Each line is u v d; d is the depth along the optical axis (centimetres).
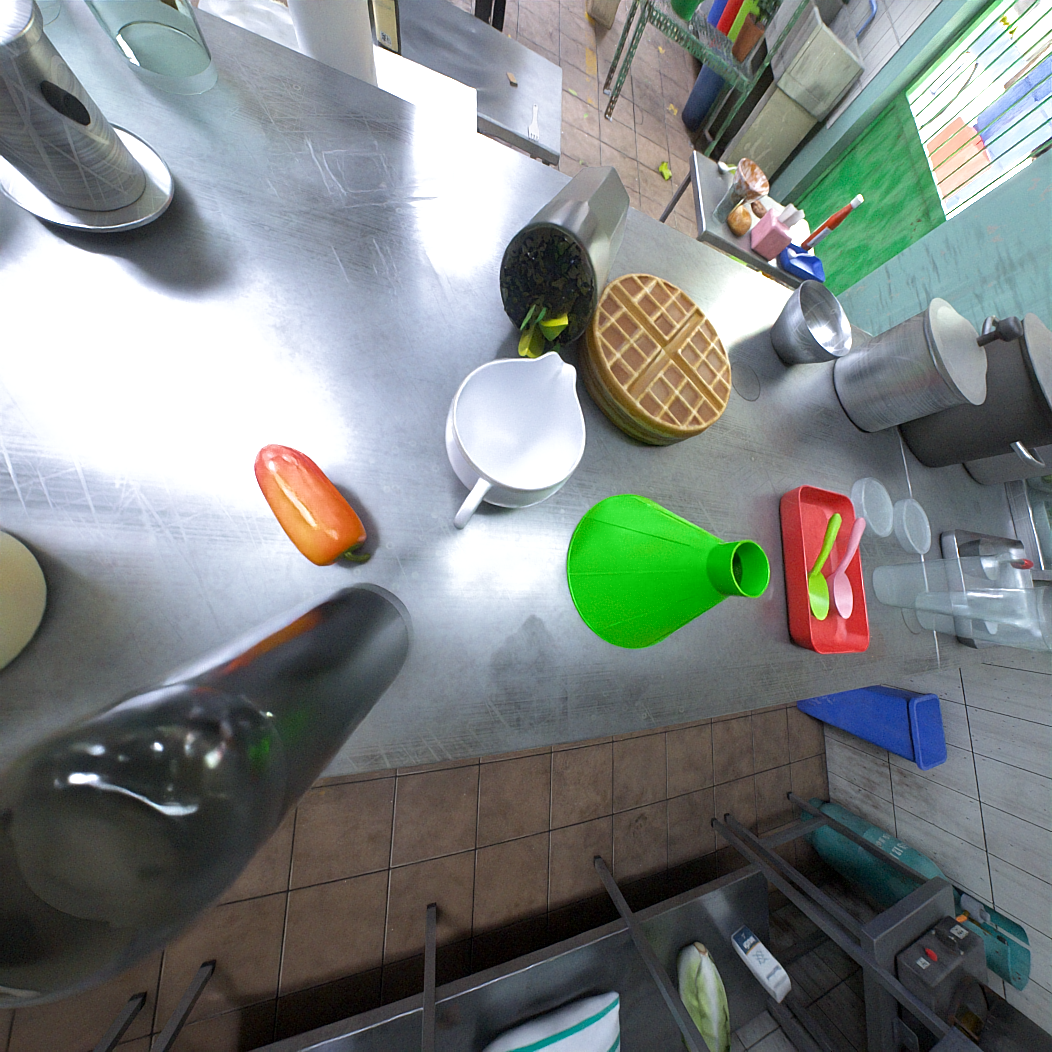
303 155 21.3
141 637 14.9
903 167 140.9
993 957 85.4
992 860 99.3
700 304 33.4
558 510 23.7
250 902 74.3
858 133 157.5
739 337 34.8
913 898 87.2
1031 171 101.3
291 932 75.9
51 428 14.9
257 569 17.0
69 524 14.6
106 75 17.9
